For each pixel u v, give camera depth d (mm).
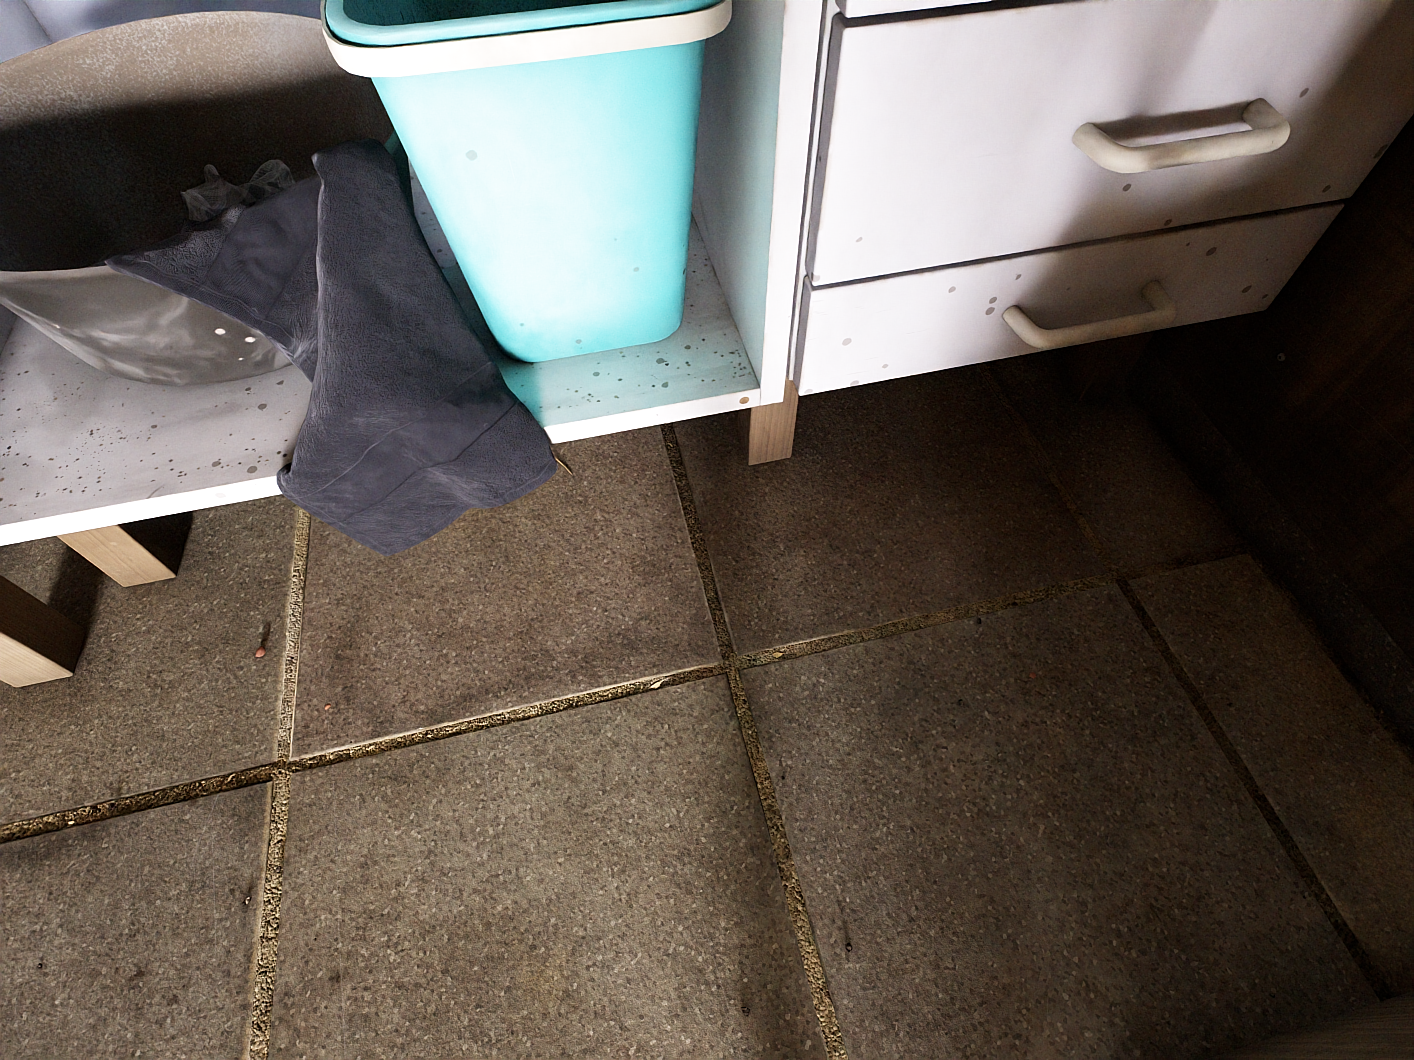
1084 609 641
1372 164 500
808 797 553
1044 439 750
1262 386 633
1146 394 786
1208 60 408
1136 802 550
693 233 639
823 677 607
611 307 519
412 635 630
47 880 524
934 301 505
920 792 555
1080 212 473
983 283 503
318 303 448
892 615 639
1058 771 563
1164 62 403
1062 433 755
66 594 656
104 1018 478
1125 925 505
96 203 614
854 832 540
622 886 520
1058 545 679
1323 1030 444
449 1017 477
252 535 691
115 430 514
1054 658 615
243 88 631
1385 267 520
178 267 412
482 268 469
